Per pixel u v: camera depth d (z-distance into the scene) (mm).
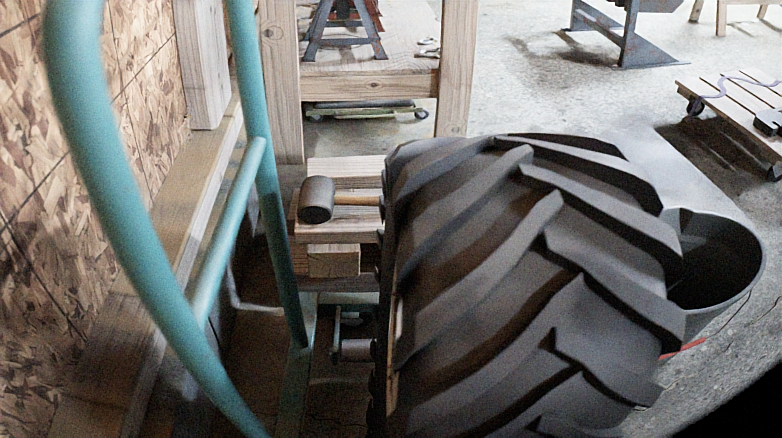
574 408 208
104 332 554
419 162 457
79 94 206
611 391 207
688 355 548
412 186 434
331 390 686
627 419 406
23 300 428
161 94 1031
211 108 1200
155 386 509
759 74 1605
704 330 611
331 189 960
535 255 326
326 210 896
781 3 2451
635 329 252
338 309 815
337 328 761
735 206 1048
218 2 1286
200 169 1051
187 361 268
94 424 345
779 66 1967
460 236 362
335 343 719
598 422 194
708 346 545
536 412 206
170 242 799
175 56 1141
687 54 2290
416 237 353
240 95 558
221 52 1301
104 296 628
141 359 508
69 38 204
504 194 399
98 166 216
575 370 230
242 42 536
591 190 369
